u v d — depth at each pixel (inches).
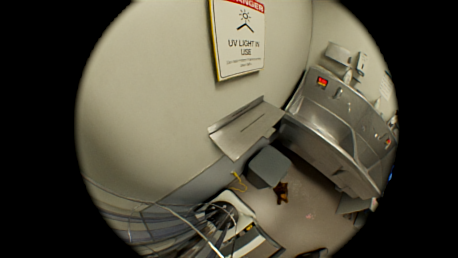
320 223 18.78
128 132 4.73
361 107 14.08
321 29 13.41
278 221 28.23
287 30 10.53
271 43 10.58
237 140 12.04
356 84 14.57
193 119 9.73
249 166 29.07
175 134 8.92
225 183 36.56
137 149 5.94
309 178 41.76
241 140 12.02
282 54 14.13
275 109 16.32
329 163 21.19
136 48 2.41
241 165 35.81
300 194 36.41
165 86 5.85
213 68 7.97
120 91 3.03
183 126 9.22
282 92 24.45
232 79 10.38
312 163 30.44
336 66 19.13
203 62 6.93
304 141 27.46
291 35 12.17
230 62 7.83
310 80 29.37
